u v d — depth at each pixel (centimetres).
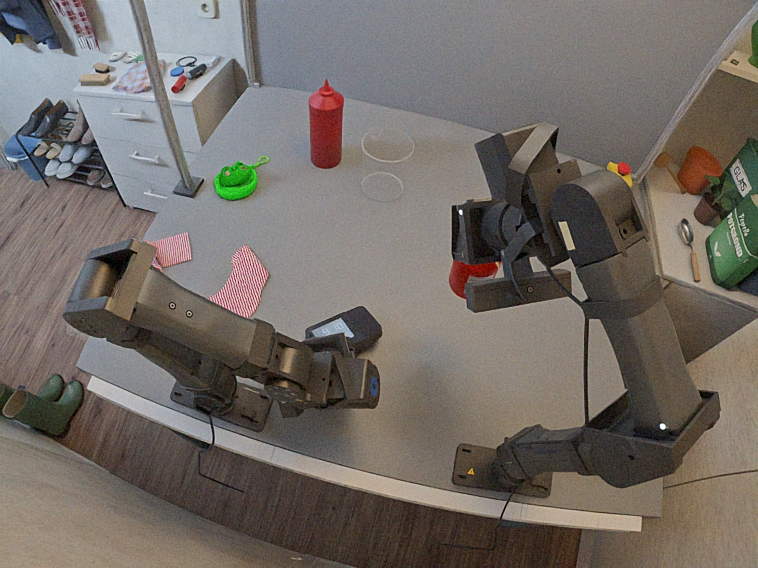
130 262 40.8
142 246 41.8
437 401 79.0
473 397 79.9
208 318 46.0
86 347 76.9
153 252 42.4
